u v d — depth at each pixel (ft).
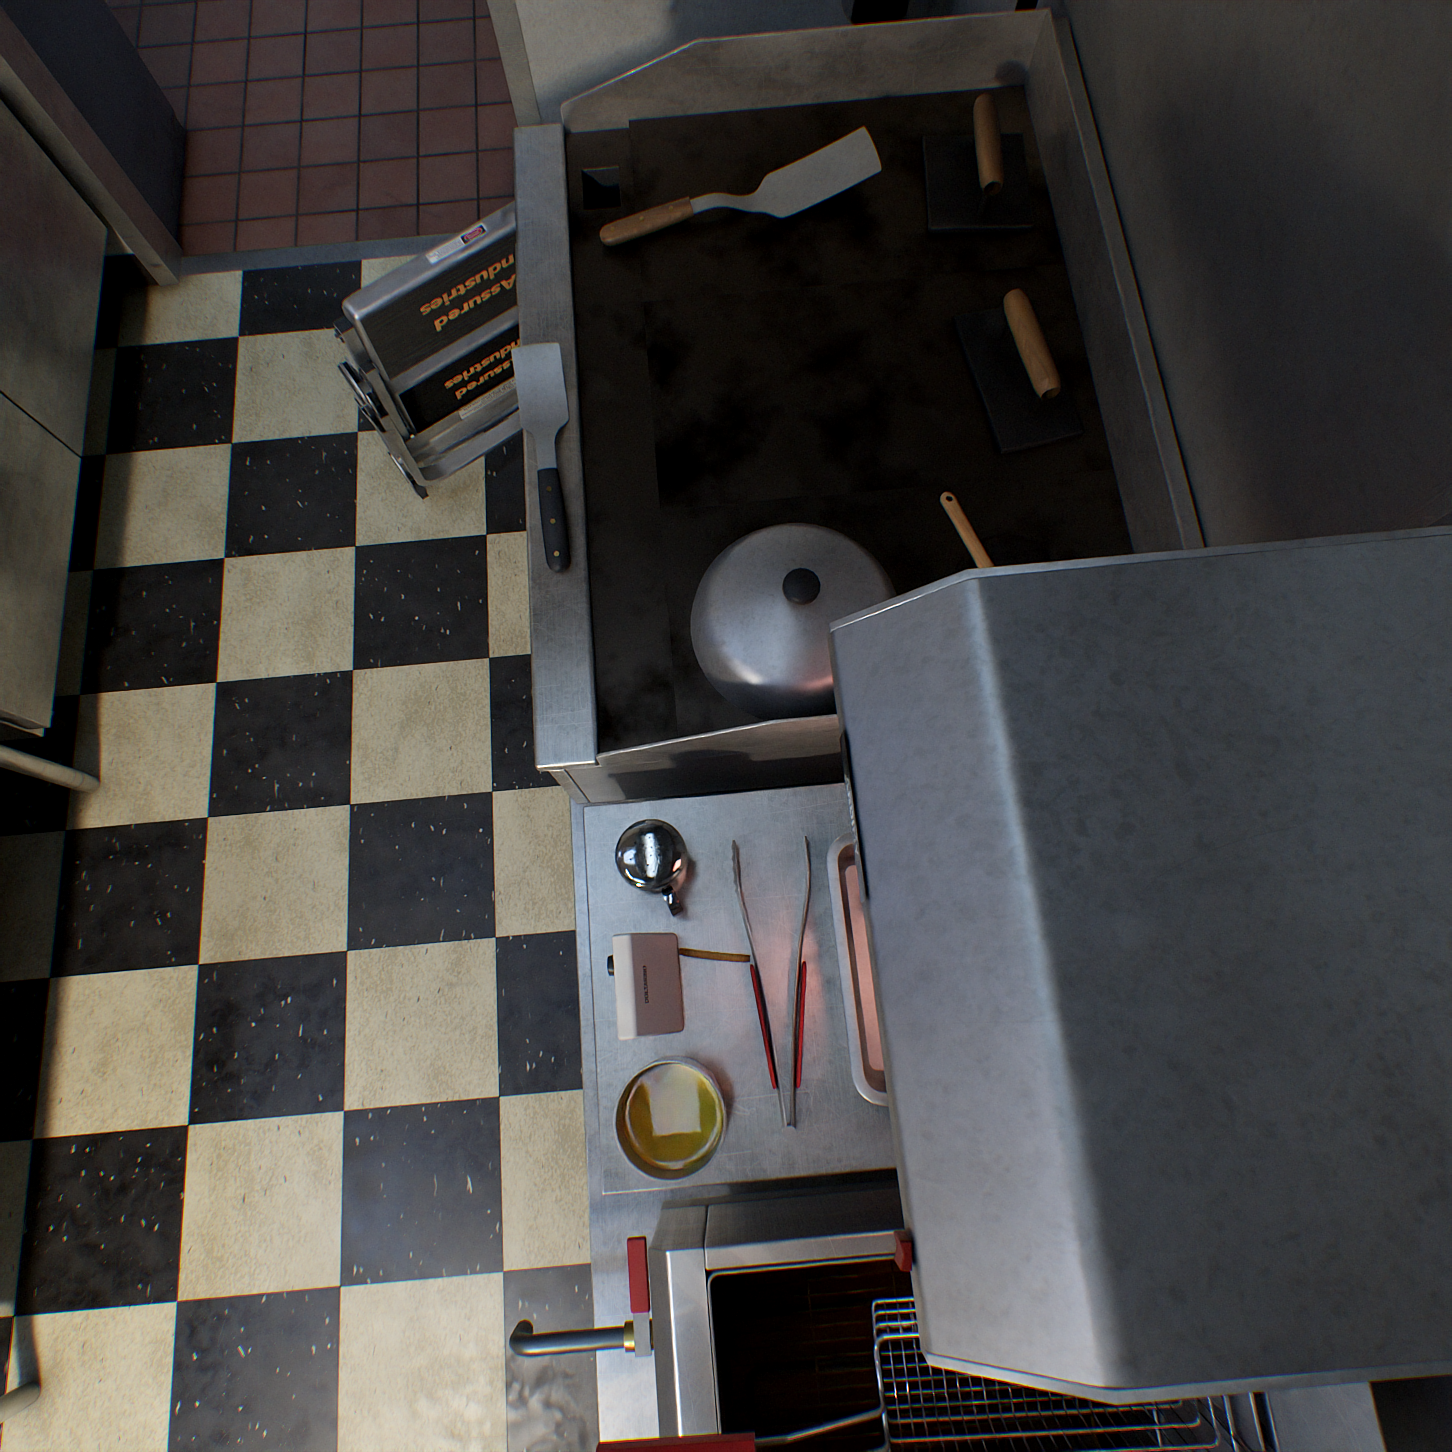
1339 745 1.550
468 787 6.383
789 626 3.188
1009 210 3.905
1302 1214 1.357
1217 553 1.652
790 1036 3.120
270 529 6.970
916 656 1.696
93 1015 6.017
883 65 3.992
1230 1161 1.379
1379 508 2.391
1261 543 1.655
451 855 6.255
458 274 4.629
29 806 6.415
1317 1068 1.412
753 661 3.204
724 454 3.654
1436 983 1.442
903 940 1.628
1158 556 1.653
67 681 6.666
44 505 6.012
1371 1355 1.306
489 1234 5.609
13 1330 5.523
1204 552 1.653
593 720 3.351
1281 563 1.644
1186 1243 1.350
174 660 6.693
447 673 6.618
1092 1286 1.345
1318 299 2.547
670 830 3.010
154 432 7.227
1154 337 3.432
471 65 8.199
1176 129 3.165
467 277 4.698
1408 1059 1.413
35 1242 5.653
